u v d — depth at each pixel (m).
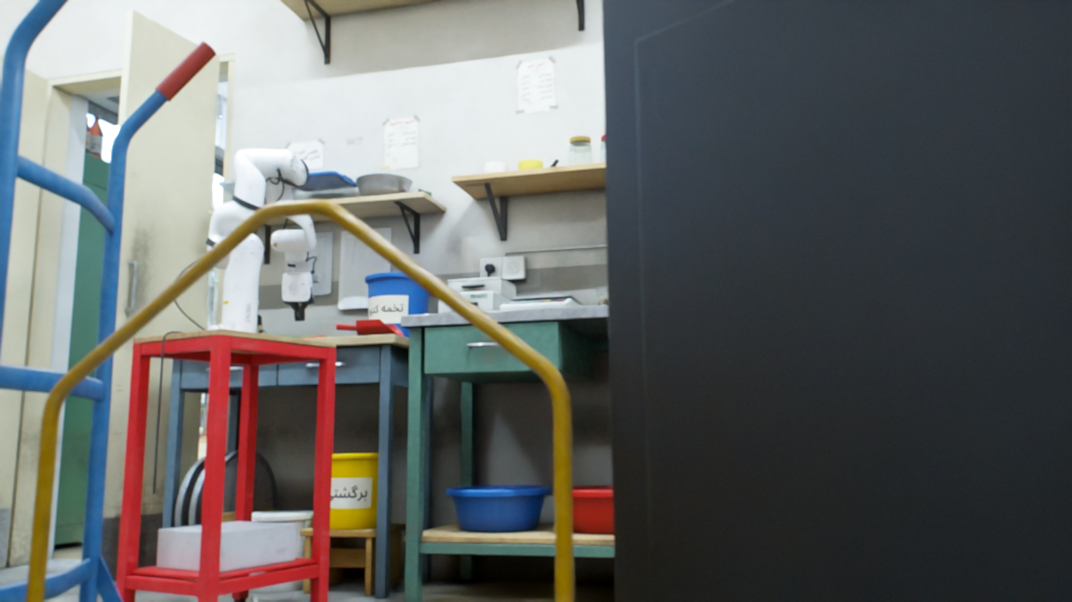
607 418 3.060
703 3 0.749
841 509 0.612
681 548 0.703
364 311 3.372
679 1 0.768
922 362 0.583
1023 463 0.533
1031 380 0.535
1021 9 0.562
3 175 1.145
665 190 0.754
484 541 2.583
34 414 3.769
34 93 3.806
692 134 0.739
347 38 3.581
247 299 2.525
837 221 0.637
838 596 0.607
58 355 3.948
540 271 3.209
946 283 0.577
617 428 0.766
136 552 2.365
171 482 3.003
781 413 0.652
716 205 0.714
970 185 0.573
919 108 0.602
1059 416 0.522
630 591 0.738
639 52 0.793
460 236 3.315
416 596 2.586
